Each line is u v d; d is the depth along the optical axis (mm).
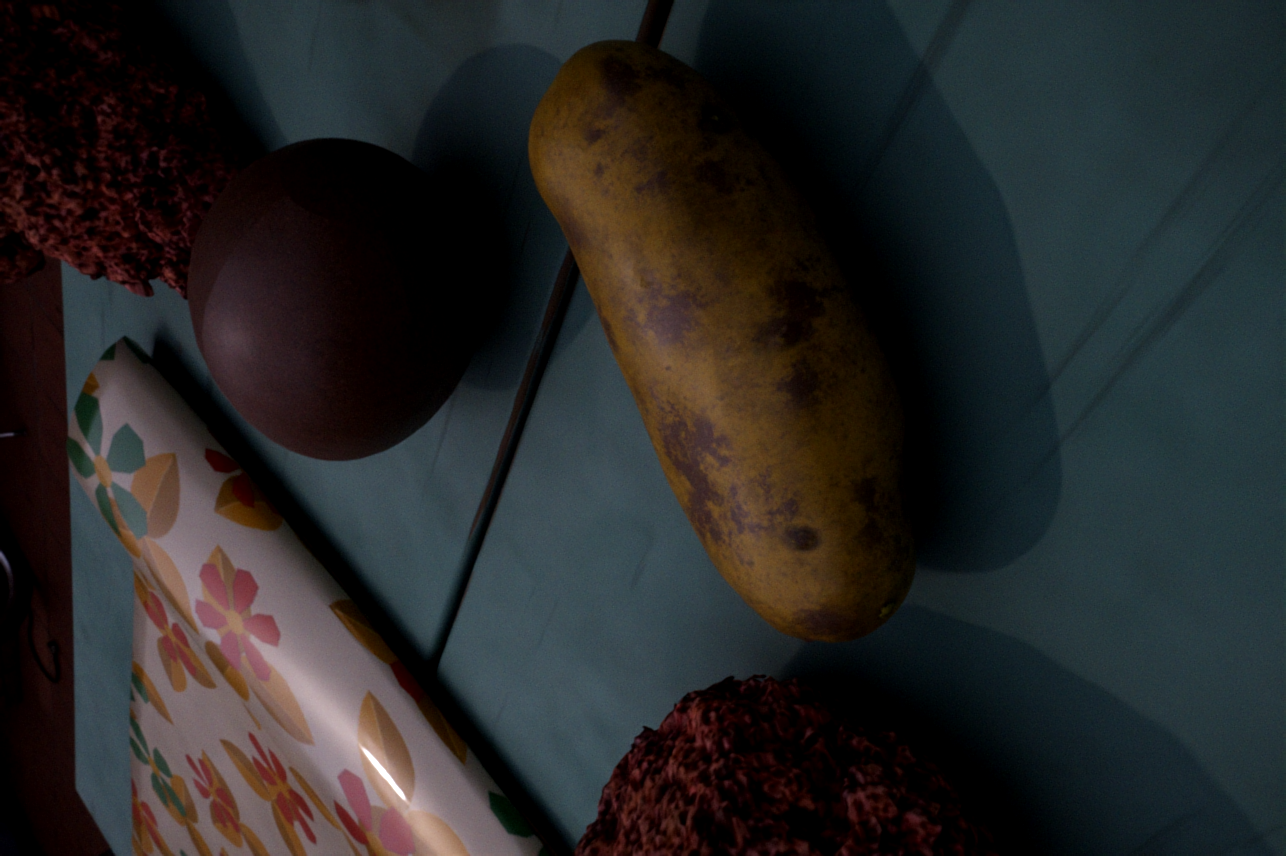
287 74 297
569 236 188
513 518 292
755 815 190
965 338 182
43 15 316
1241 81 144
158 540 397
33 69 309
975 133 170
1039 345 174
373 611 368
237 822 523
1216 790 178
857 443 174
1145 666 180
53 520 3439
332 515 366
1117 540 176
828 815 194
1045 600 188
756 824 190
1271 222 147
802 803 194
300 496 377
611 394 248
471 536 311
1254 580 163
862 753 204
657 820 202
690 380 177
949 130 173
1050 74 160
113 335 445
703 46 200
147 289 340
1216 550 166
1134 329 163
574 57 181
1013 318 175
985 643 200
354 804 365
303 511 380
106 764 678
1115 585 178
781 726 206
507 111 242
